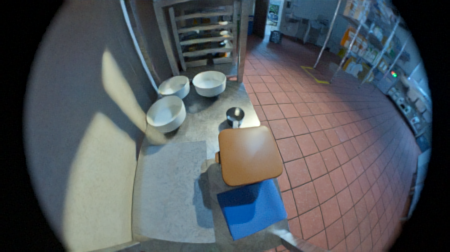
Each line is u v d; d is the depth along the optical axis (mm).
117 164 291
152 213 264
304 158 581
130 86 404
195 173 363
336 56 2663
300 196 451
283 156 596
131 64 390
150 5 411
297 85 1045
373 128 690
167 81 564
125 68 354
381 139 589
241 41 467
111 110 292
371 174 418
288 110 816
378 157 482
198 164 384
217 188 335
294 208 419
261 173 250
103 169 220
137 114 461
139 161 376
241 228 251
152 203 286
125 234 193
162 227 240
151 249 183
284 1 1953
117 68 304
